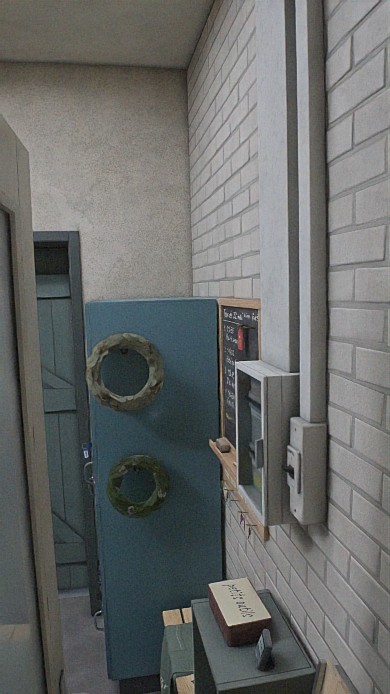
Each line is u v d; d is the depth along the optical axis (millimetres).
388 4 783
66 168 2454
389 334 842
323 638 1171
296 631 1343
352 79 912
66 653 2435
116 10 1943
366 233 899
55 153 2436
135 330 1981
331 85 995
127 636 2120
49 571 887
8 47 2204
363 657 974
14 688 663
